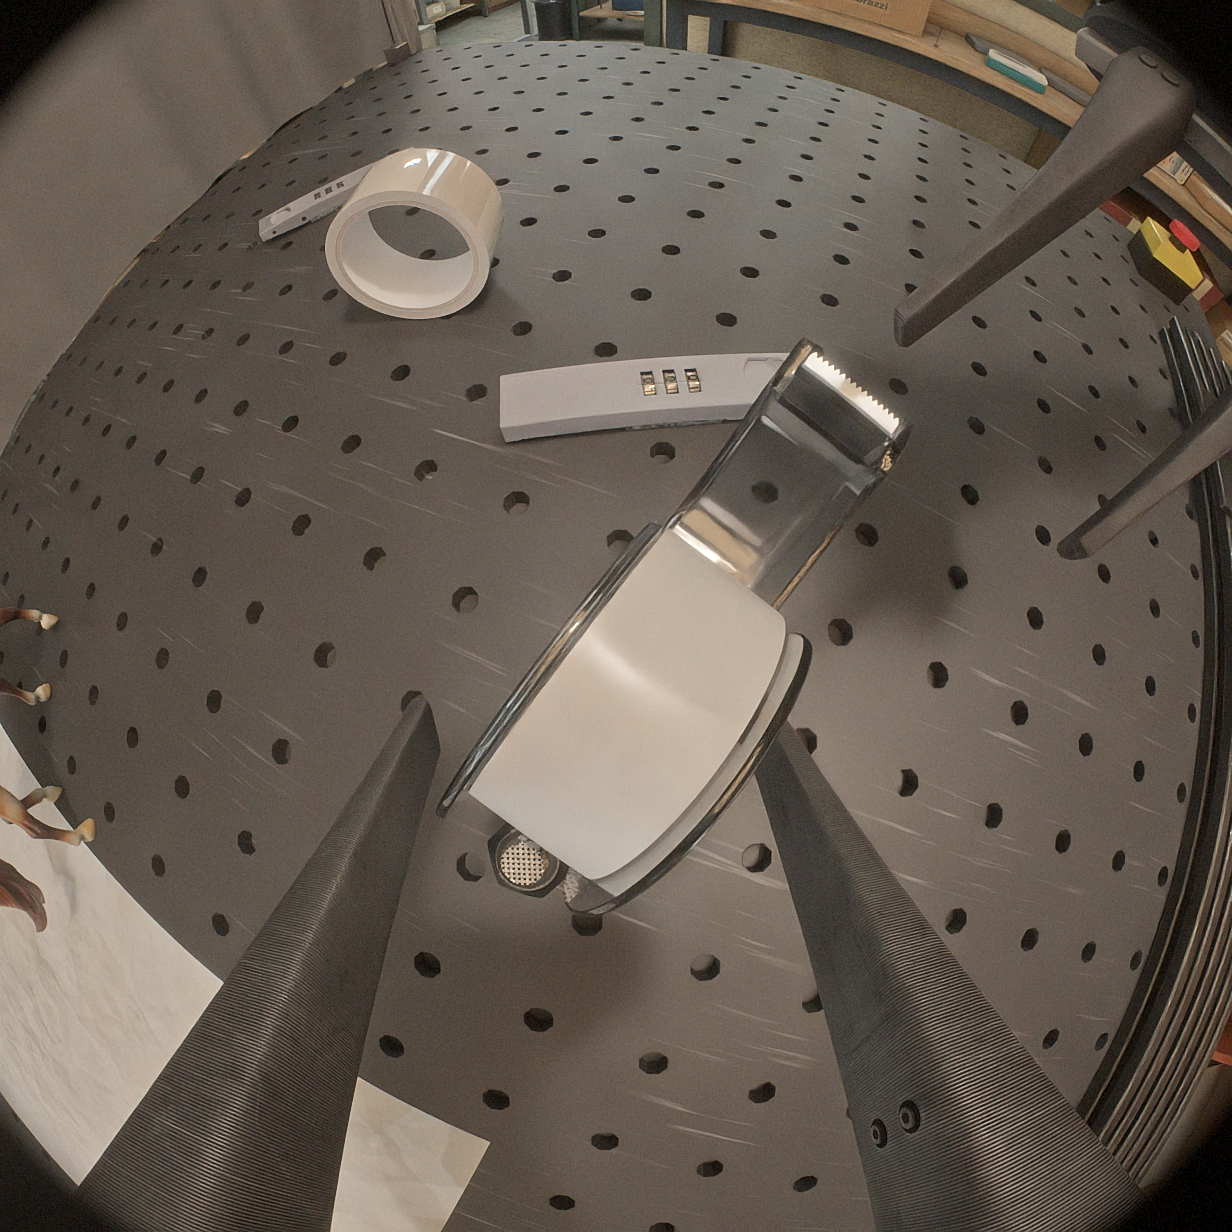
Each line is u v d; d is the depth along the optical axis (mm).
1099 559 226
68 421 295
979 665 214
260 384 278
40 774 211
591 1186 153
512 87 396
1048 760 199
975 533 232
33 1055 145
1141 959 160
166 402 284
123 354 310
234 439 267
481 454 252
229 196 376
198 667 228
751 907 192
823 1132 156
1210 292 496
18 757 214
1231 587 189
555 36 2198
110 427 290
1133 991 155
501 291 286
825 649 220
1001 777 199
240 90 335
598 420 241
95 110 197
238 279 318
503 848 139
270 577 240
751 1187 148
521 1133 163
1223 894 137
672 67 405
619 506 241
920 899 187
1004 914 181
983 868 188
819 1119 159
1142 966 158
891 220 306
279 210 321
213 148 370
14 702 226
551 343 271
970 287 72
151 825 205
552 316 277
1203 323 302
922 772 203
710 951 187
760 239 295
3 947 171
